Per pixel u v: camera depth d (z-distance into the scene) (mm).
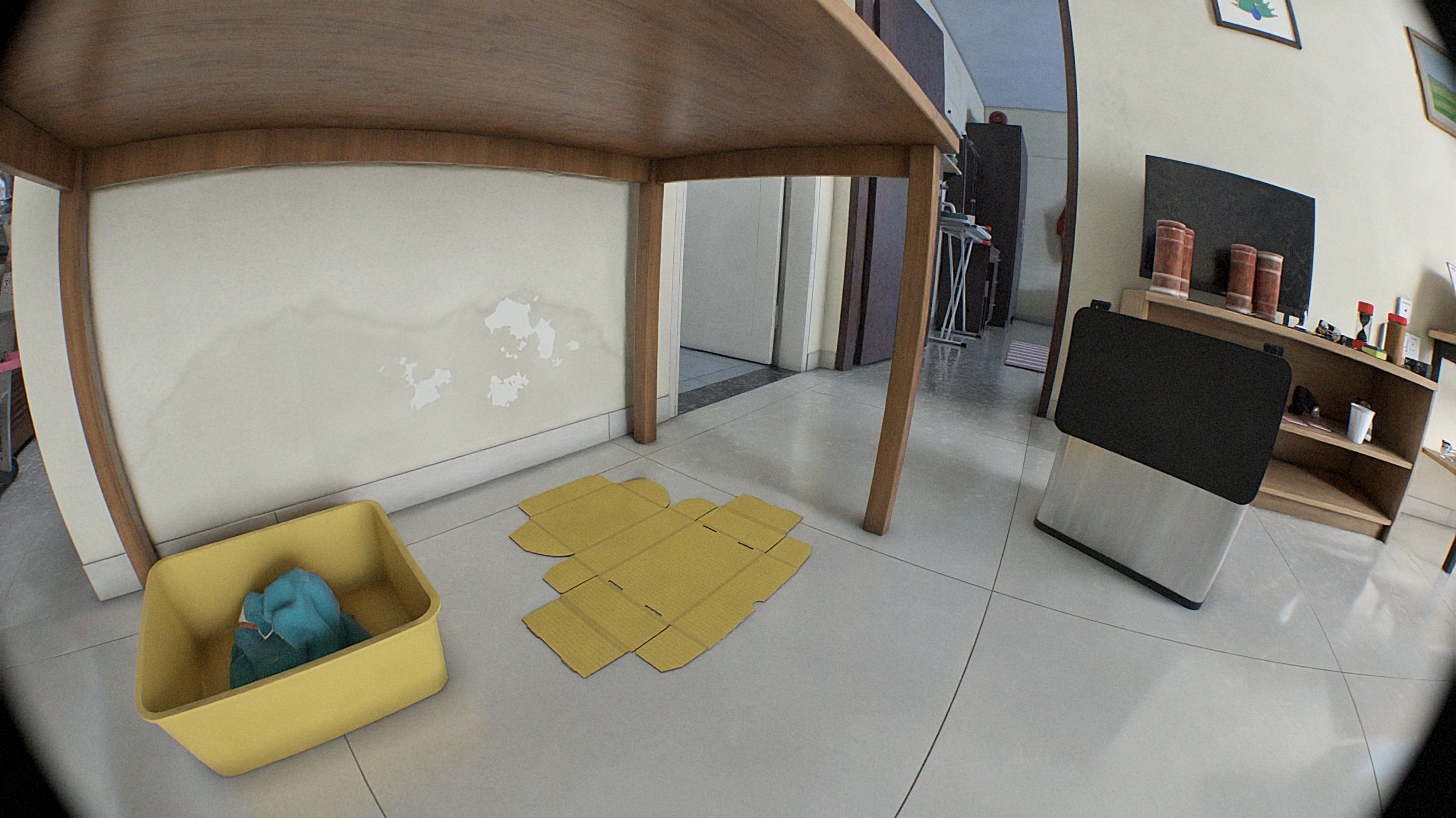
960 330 3784
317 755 281
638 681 516
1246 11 648
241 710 218
